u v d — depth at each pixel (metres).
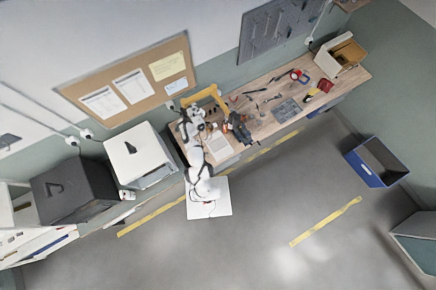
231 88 2.186
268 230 2.555
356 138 2.937
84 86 1.210
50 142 1.474
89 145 1.744
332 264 2.415
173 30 1.213
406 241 2.294
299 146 2.916
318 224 2.565
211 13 1.249
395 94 2.185
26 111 1.166
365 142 2.599
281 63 2.293
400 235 2.438
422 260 2.226
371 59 2.222
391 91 2.206
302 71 2.290
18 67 0.952
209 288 2.363
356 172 2.768
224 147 2.005
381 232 2.517
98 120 1.522
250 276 2.393
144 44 1.192
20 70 0.967
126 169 1.563
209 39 1.422
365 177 2.658
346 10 1.720
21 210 1.813
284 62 2.310
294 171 2.797
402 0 1.746
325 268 2.403
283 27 1.706
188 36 1.288
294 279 2.373
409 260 2.410
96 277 2.427
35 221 1.779
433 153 2.147
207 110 2.152
